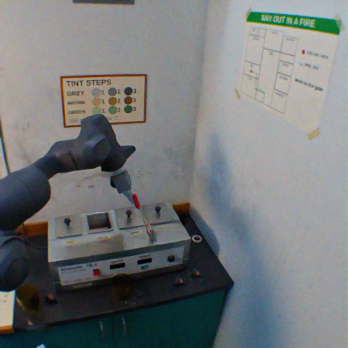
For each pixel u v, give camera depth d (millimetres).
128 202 1536
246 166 1086
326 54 671
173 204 1631
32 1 983
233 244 1234
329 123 697
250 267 1120
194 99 1393
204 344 1480
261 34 901
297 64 773
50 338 1076
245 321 1183
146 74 1257
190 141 1492
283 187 897
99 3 1061
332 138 694
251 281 1120
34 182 641
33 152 1251
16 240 584
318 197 760
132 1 1096
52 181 1343
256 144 1011
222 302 1382
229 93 1140
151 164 1478
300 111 789
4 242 553
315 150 754
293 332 886
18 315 1009
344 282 685
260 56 924
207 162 1396
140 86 1273
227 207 1255
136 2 1110
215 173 1330
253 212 1070
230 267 1277
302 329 843
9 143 1196
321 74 698
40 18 1021
